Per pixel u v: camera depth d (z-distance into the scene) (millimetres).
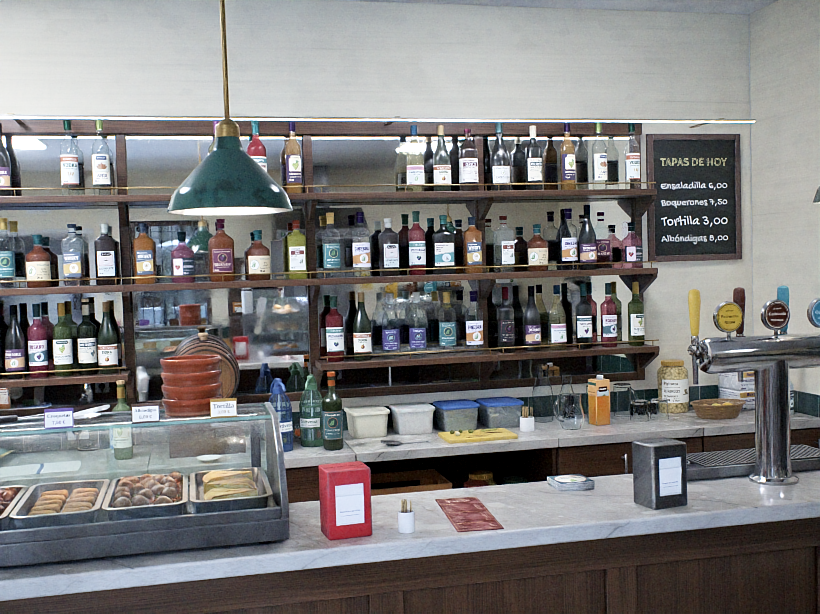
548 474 4059
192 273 3996
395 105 4331
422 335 4240
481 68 4418
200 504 2027
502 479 4156
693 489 2412
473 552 2224
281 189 2103
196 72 4124
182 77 4112
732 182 4716
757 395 2465
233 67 4160
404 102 4340
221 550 2008
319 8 4236
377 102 4311
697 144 4665
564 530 2115
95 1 4020
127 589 2047
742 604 2408
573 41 4517
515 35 4450
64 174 3869
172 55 4099
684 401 4526
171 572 1922
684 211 4662
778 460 2440
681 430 4110
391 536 2073
